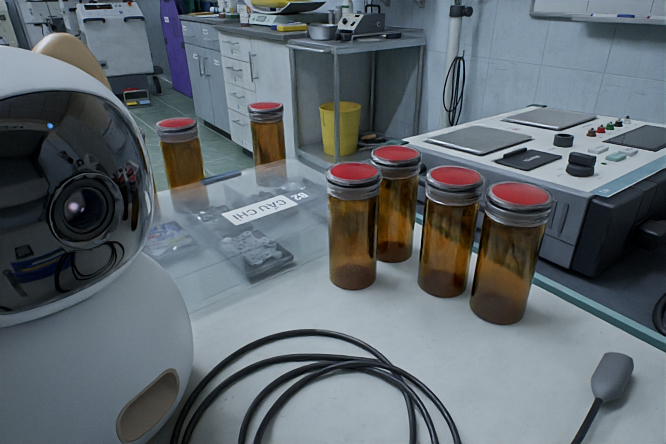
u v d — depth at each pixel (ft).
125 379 0.575
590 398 0.756
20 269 0.450
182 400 0.762
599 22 5.186
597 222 1.308
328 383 0.791
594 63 5.355
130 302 0.604
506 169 1.543
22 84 0.450
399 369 0.789
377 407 0.745
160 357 0.622
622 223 1.342
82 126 0.477
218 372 0.816
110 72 15.261
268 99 8.511
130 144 0.543
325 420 0.723
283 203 1.173
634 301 1.312
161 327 0.631
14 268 0.447
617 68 5.172
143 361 0.595
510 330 0.907
